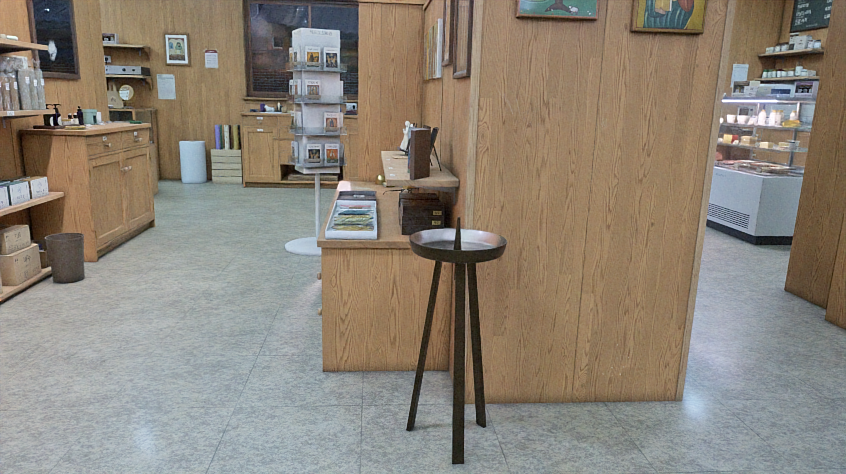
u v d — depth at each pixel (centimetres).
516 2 194.6
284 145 723.8
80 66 455.1
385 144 400.1
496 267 214.3
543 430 208.8
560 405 226.4
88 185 386.2
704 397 235.7
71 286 347.5
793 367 265.4
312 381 239.9
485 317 218.3
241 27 748.5
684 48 202.1
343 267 239.2
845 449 202.2
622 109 205.1
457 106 233.2
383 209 303.6
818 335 303.9
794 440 206.9
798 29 764.6
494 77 199.4
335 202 299.6
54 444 192.6
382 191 362.0
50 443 193.1
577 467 188.1
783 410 227.3
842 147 332.6
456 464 187.9
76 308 312.8
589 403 228.5
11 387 228.4
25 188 347.7
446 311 246.8
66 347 265.2
